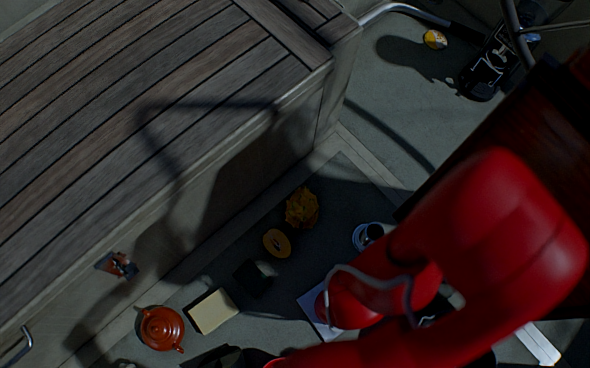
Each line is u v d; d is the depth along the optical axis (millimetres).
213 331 888
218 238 964
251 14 676
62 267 514
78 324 736
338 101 901
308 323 905
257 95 619
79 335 787
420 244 253
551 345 902
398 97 1121
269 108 622
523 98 419
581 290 531
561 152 418
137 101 607
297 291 929
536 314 206
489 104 1134
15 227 528
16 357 502
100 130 587
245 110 609
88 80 618
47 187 552
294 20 689
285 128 788
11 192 546
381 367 243
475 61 1144
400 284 328
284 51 650
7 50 635
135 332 876
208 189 733
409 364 235
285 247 935
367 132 1078
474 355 223
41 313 539
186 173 580
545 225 206
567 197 452
